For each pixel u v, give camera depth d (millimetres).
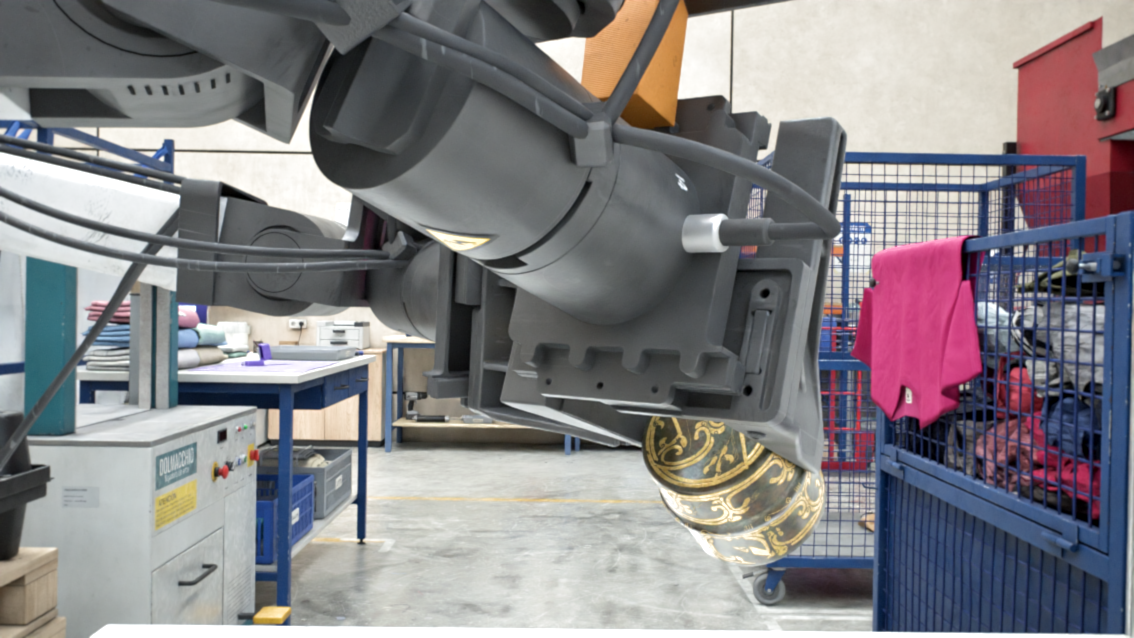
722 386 307
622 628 3842
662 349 314
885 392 2552
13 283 4198
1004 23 9044
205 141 8996
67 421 2700
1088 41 4457
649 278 309
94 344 3679
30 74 219
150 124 281
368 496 6417
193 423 3018
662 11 269
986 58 9046
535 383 368
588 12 279
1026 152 5035
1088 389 1739
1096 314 1800
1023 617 1904
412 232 567
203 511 3024
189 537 2912
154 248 570
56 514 2623
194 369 3795
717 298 311
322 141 266
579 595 4275
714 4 331
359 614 3962
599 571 4673
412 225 273
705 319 308
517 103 251
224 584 3223
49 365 2674
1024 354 2056
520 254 284
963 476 2146
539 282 298
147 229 586
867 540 4440
